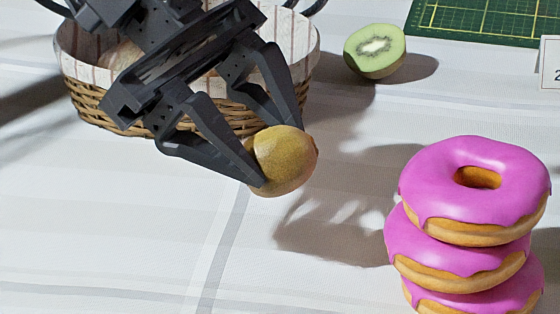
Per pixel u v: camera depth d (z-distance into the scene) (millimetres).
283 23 1236
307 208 1092
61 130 1188
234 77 988
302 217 1081
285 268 1024
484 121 1209
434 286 930
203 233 1061
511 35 1343
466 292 929
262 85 1137
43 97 1236
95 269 1021
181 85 918
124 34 966
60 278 1011
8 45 1319
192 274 1017
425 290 956
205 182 1122
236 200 1100
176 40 930
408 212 937
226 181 1123
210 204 1095
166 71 920
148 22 940
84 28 963
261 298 994
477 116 1216
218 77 1125
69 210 1086
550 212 1091
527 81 1271
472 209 897
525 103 1236
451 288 927
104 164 1143
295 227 1069
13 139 1175
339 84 1263
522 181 913
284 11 1233
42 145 1167
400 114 1218
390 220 963
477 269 915
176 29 929
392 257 947
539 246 1052
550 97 1246
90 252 1039
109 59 1190
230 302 989
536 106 1232
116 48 1198
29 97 1235
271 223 1073
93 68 1138
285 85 970
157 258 1033
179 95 912
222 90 1130
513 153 942
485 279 924
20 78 1265
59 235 1057
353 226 1071
